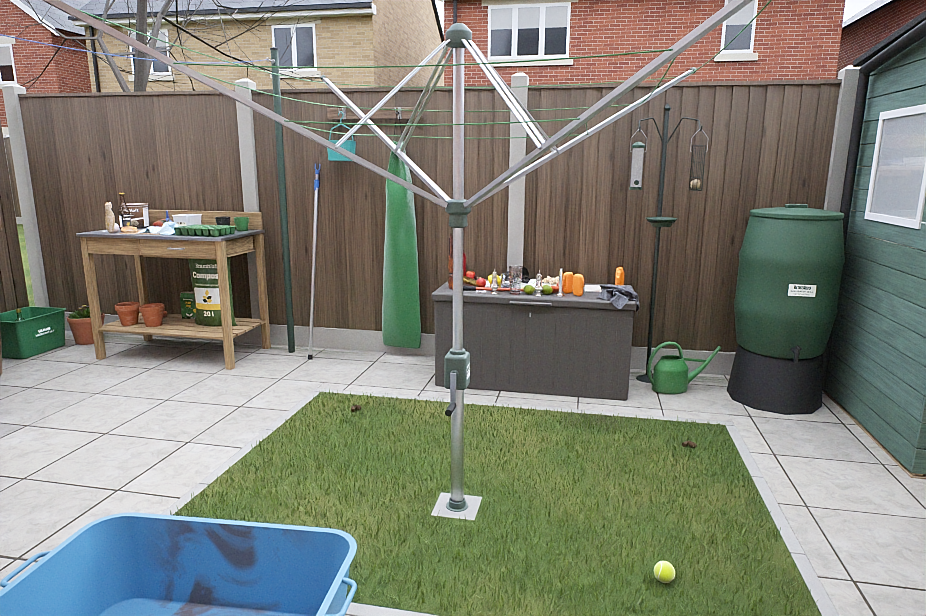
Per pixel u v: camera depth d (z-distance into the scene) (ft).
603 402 11.448
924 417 8.541
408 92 13.072
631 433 10.126
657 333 13.115
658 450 9.412
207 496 8.123
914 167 9.183
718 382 12.560
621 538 7.271
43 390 11.861
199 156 14.308
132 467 8.892
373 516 7.687
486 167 13.070
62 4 4.722
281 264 14.499
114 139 14.641
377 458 9.205
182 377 12.621
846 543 7.207
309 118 13.596
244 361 13.675
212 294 13.545
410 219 13.225
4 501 7.975
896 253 9.483
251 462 8.994
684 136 12.167
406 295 13.609
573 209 12.897
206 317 13.671
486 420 10.601
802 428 10.380
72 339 15.285
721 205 12.333
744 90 11.799
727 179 12.177
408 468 8.909
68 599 5.603
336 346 14.625
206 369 13.133
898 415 9.179
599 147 12.551
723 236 12.424
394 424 10.382
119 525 6.085
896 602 6.243
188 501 8.003
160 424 10.360
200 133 14.190
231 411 10.928
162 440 9.761
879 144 10.216
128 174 14.758
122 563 6.115
